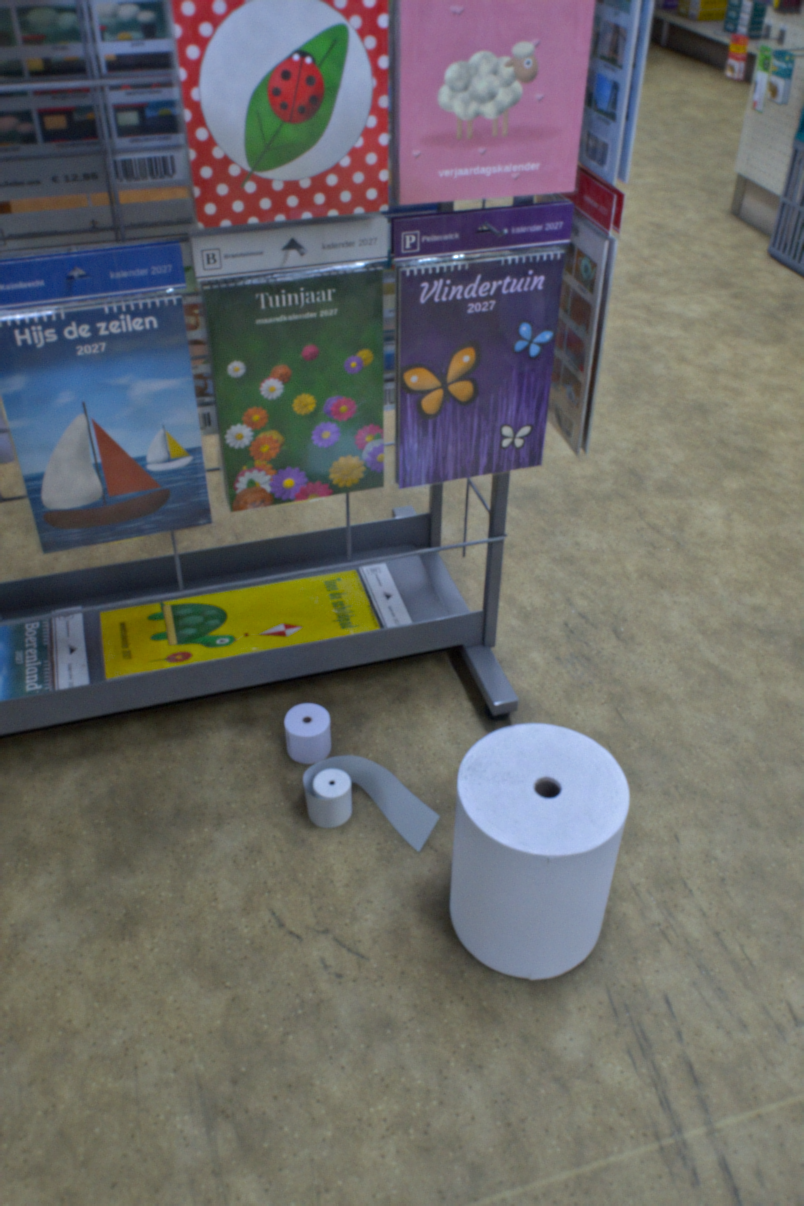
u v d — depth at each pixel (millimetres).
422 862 1337
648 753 1490
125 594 1670
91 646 1570
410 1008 1179
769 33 2980
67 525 1152
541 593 1780
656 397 2346
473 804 1107
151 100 1276
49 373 1039
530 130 1048
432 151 1036
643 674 1621
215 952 1233
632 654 1658
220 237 1034
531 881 1087
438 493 1725
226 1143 1061
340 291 1106
